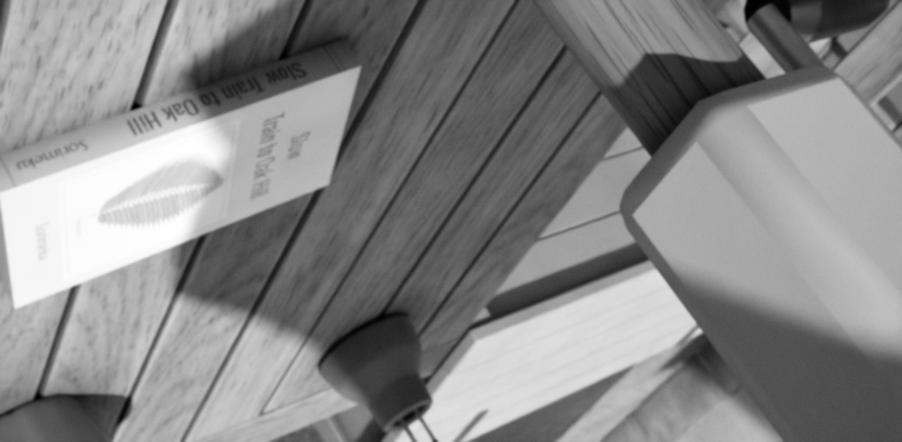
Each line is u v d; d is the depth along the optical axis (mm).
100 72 565
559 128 925
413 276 1019
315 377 1098
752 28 436
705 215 358
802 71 379
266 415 1109
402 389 1045
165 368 895
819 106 366
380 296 1017
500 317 2129
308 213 815
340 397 1185
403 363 1051
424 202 903
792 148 349
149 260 742
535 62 809
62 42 534
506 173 942
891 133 376
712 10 895
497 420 2636
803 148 351
